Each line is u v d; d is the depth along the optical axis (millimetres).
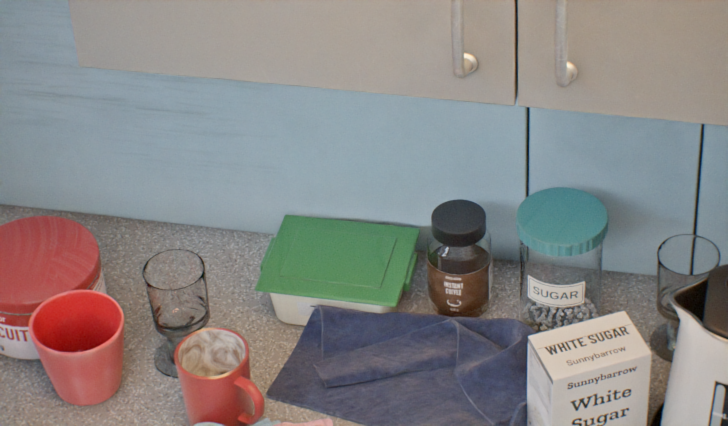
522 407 1945
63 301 2067
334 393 2050
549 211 2039
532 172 2133
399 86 1723
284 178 2226
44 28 2168
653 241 2154
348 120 2148
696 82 1643
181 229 2299
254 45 1733
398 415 2017
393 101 2116
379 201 2214
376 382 2060
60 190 2326
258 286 2104
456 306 2116
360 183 2203
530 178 2139
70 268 2110
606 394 1876
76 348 2104
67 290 2080
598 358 1858
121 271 2242
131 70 1786
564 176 2125
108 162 2277
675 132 2050
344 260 2129
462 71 1648
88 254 2128
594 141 2084
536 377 1893
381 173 2186
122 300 2199
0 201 2363
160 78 2174
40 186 2330
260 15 1709
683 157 2069
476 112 2098
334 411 2028
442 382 2054
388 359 2076
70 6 1754
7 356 2127
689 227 2129
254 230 2290
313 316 2116
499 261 2217
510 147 2117
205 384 1954
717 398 1817
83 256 2126
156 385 2081
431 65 1700
